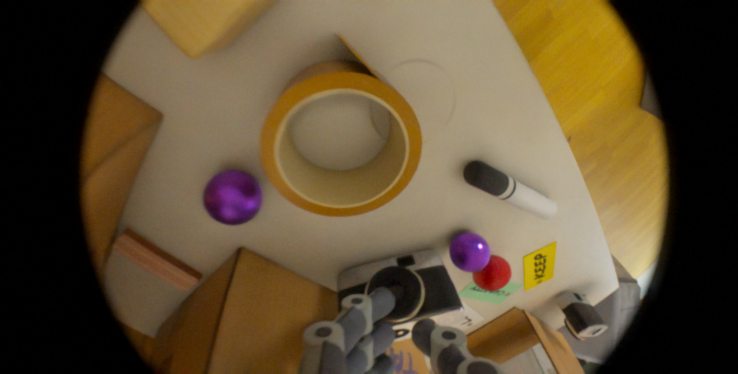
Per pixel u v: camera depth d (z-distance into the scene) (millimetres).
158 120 159
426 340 182
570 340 808
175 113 167
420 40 169
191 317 222
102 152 110
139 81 151
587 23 870
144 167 184
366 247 272
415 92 188
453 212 264
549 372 1109
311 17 151
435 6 158
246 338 184
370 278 262
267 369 179
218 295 205
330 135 196
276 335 206
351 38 162
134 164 161
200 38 108
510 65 187
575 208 298
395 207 248
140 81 151
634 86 1061
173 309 286
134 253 217
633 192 1526
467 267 255
